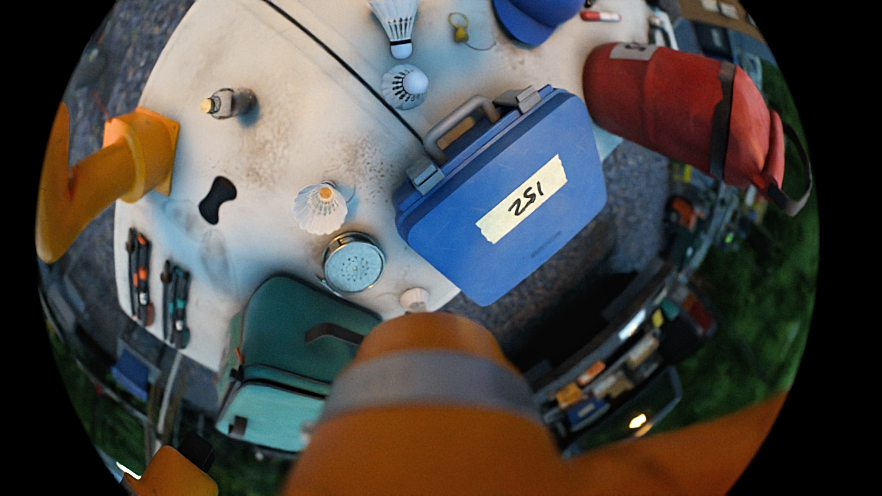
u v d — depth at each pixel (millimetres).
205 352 437
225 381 292
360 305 470
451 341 88
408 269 449
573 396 1246
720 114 96
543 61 290
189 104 186
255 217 315
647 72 184
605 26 253
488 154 241
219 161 251
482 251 297
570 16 197
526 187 261
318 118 271
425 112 305
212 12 122
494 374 57
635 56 195
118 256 219
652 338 1234
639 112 236
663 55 152
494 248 300
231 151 251
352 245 337
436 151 284
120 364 451
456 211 256
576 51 284
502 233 289
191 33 124
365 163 324
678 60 131
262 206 310
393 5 175
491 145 249
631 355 1291
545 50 279
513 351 2549
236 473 2132
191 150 223
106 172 81
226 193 274
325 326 309
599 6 225
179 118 189
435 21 233
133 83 322
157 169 179
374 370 57
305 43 209
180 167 226
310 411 263
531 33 243
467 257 296
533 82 309
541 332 2487
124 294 260
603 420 1698
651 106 208
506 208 270
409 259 437
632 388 1782
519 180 254
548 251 336
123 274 241
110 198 98
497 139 249
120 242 212
